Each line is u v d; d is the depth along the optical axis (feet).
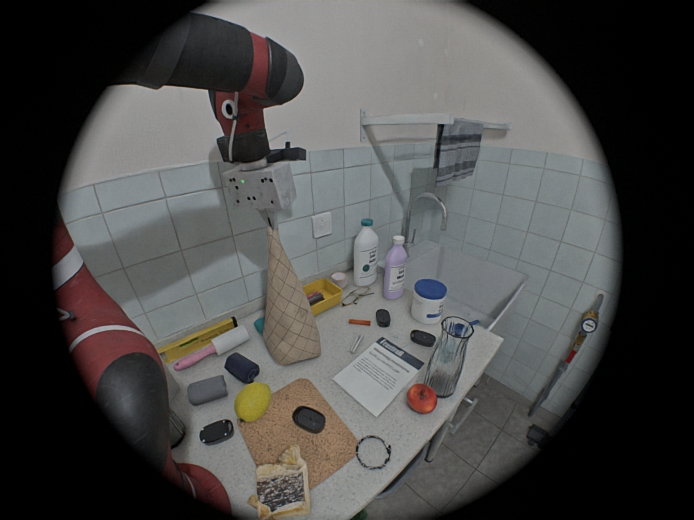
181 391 1.931
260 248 2.685
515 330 4.172
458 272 4.559
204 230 2.245
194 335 2.320
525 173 3.358
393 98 3.179
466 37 3.246
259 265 2.748
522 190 3.465
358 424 1.705
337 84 2.594
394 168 3.657
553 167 3.042
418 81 3.369
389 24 2.711
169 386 1.843
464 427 4.149
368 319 2.718
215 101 1.345
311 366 2.186
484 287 4.232
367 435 1.629
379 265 4.052
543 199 3.275
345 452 1.523
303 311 2.131
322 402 1.863
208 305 2.511
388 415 1.756
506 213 3.756
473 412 4.391
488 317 4.263
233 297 2.671
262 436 1.621
